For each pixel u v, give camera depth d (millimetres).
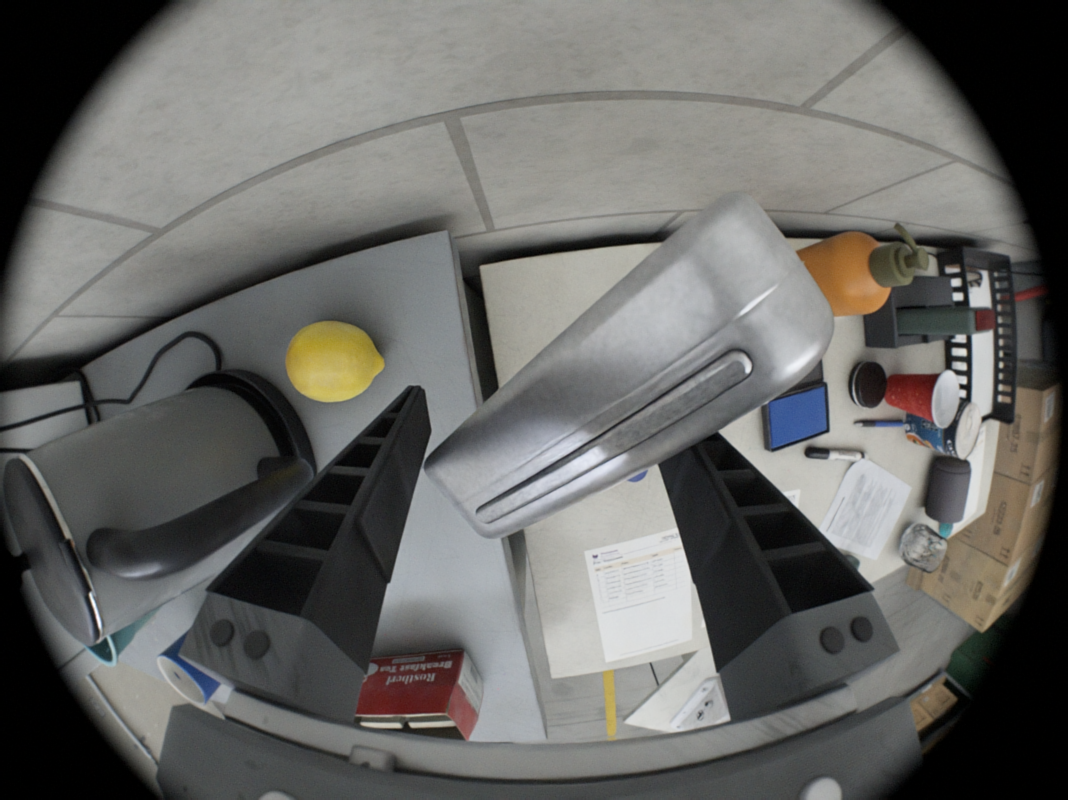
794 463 437
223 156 123
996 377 395
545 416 74
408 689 277
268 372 288
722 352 53
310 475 222
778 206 324
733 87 133
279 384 290
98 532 104
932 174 176
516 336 419
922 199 237
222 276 275
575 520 451
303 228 240
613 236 430
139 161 93
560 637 480
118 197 105
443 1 78
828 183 246
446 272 275
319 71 96
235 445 223
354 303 279
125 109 62
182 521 121
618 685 1383
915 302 338
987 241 334
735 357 51
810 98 129
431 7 80
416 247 272
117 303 220
